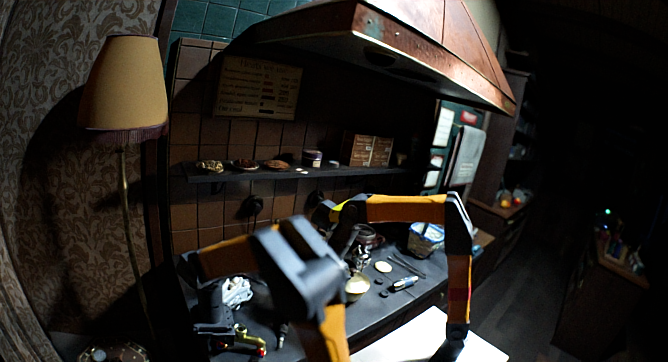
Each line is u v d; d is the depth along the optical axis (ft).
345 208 2.156
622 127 11.385
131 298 2.506
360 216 2.116
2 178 0.925
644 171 10.144
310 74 3.173
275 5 2.597
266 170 2.816
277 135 3.187
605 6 3.711
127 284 2.441
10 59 0.649
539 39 8.429
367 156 3.814
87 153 1.817
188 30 2.125
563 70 10.094
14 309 0.604
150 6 1.766
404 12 1.730
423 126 5.068
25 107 1.080
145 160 2.276
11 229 1.081
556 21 6.386
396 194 5.225
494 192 7.351
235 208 3.132
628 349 4.197
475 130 6.228
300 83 3.099
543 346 5.542
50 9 0.899
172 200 2.570
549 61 10.552
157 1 1.791
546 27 7.248
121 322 2.432
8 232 1.028
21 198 1.222
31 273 1.343
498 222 7.263
